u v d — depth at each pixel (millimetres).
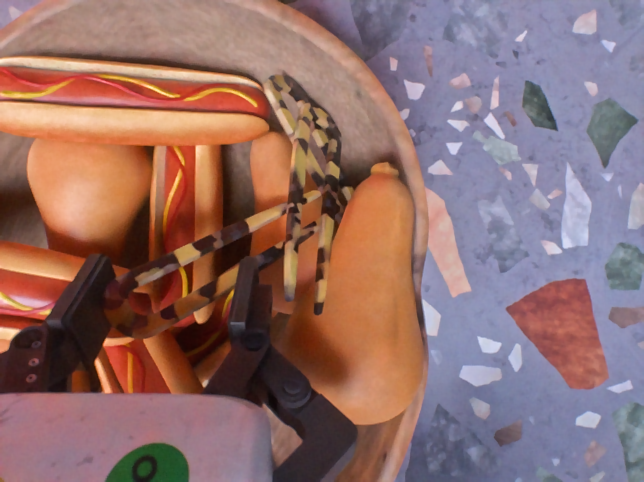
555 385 308
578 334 310
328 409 139
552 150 318
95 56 235
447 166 317
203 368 264
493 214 315
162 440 113
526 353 309
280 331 292
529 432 306
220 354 264
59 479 103
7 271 200
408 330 179
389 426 212
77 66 215
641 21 324
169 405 122
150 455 109
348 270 185
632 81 321
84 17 214
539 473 305
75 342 161
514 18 323
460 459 305
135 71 225
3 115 194
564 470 305
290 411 139
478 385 308
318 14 323
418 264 215
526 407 307
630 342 310
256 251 229
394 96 319
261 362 146
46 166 222
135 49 241
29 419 116
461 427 306
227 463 110
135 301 216
